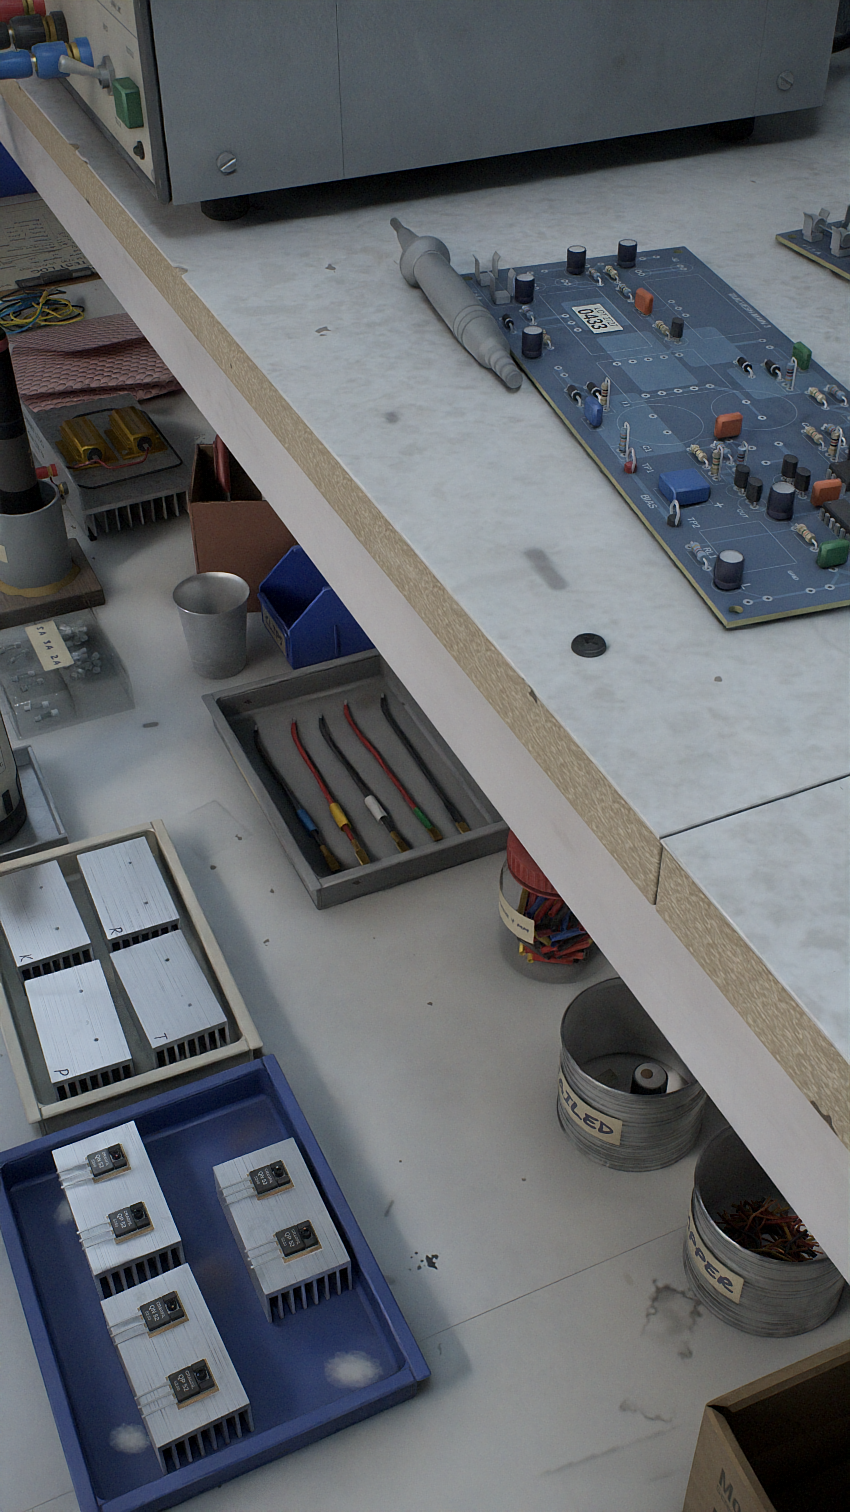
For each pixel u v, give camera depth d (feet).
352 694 4.191
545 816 1.182
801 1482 2.511
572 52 1.778
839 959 0.881
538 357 1.475
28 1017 3.306
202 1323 2.641
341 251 1.719
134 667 4.319
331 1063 3.218
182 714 4.150
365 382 1.463
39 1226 2.905
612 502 1.284
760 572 1.177
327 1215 2.805
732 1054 0.997
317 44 1.657
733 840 0.960
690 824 0.972
